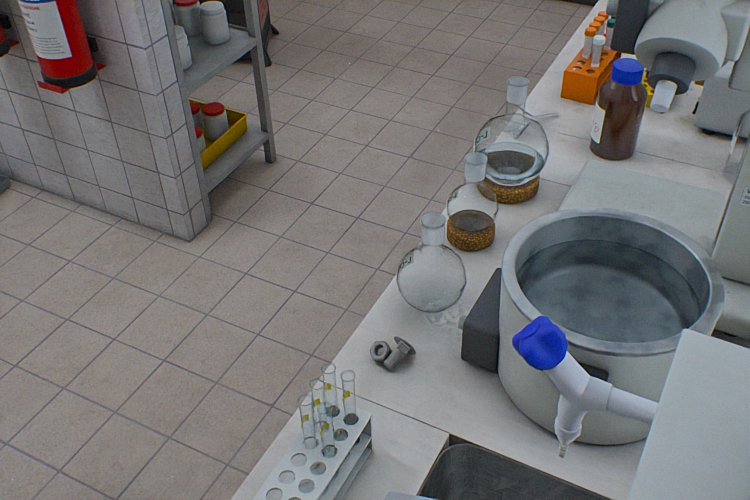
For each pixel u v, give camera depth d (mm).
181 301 2544
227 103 3456
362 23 4011
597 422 993
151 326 2464
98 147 2687
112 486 2045
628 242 1104
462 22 3995
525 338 706
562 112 1644
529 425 1061
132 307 2528
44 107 2695
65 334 2448
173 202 2674
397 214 2853
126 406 2235
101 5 2276
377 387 1115
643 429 1011
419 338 1182
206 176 2812
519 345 707
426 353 1160
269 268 2652
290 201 2924
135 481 2054
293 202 2919
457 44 3819
